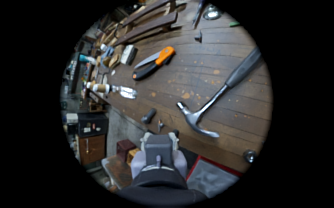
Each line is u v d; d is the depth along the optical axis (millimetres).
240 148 177
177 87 287
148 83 358
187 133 258
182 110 251
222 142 204
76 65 1701
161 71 327
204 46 245
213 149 214
